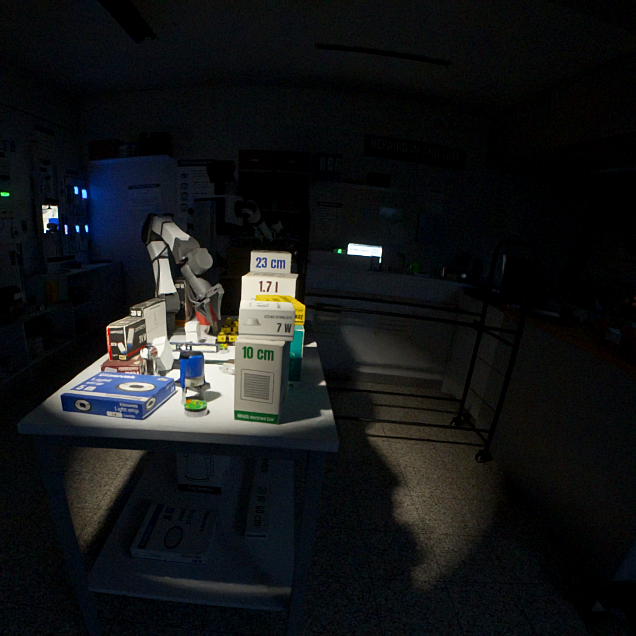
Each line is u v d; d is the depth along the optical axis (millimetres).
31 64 2720
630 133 1822
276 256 1420
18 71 2742
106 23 2212
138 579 1196
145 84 3621
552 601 1447
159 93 3838
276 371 804
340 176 4263
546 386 1876
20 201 3185
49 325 3832
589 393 1543
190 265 1208
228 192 4463
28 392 3116
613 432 1393
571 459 1670
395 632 1348
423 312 3139
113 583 1176
